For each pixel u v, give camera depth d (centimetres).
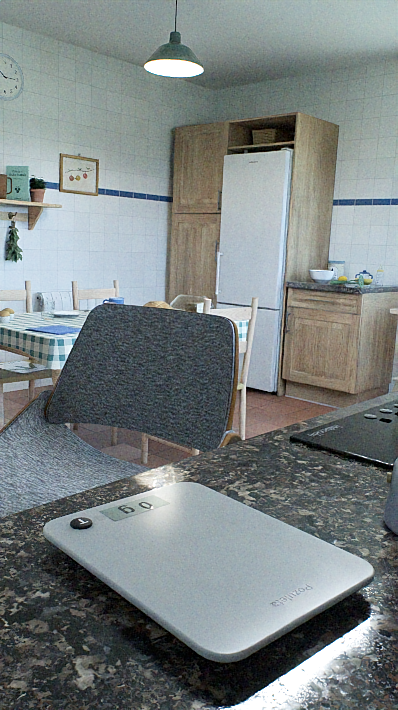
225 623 38.4
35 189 436.2
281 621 38.8
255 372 487.9
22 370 321.7
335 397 456.8
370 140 474.0
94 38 440.2
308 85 505.2
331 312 444.6
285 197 456.2
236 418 418.1
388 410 95.9
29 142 443.3
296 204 463.5
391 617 42.9
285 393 486.9
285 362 476.1
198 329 171.6
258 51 452.6
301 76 508.8
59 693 34.3
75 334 260.4
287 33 411.8
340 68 484.8
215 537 49.6
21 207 446.4
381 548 52.8
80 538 48.4
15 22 414.6
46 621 40.7
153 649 38.4
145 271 544.0
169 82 531.3
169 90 532.7
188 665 37.1
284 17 383.4
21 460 165.5
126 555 46.1
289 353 472.7
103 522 51.3
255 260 477.0
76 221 483.0
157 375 177.8
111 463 173.4
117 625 40.6
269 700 34.5
